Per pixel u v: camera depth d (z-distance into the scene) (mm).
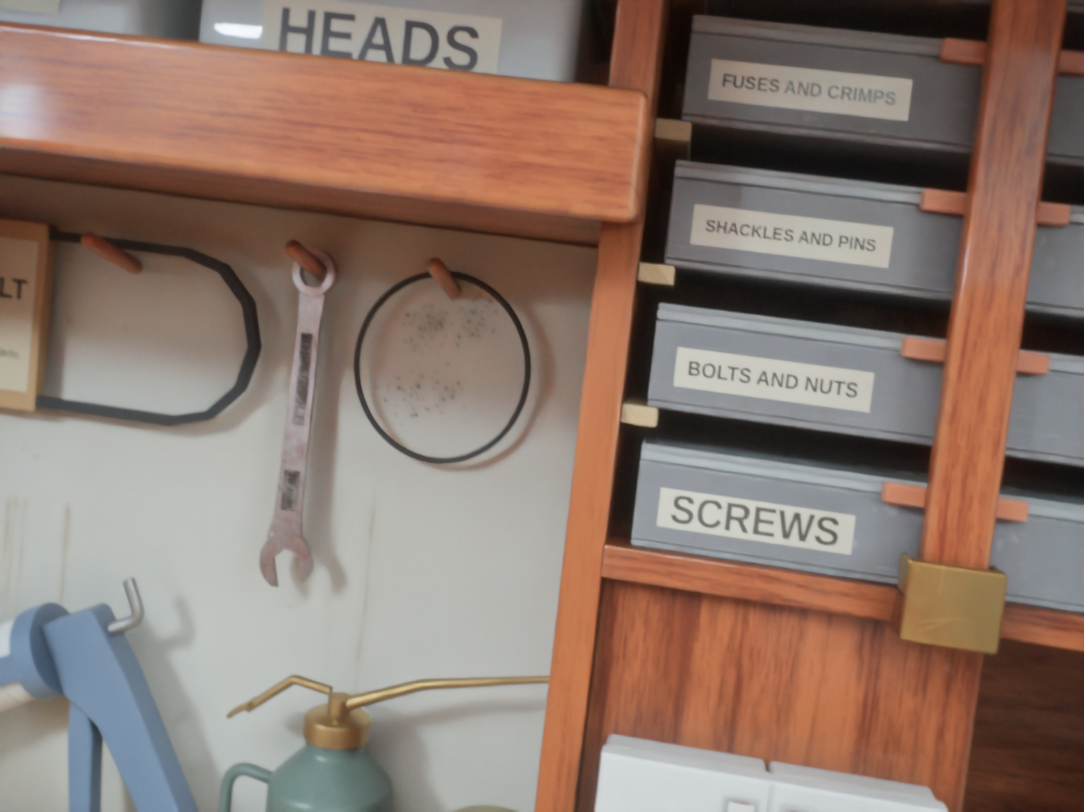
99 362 716
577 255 678
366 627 706
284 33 462
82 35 445
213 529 713
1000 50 441
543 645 694
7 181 716
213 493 712
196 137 441
